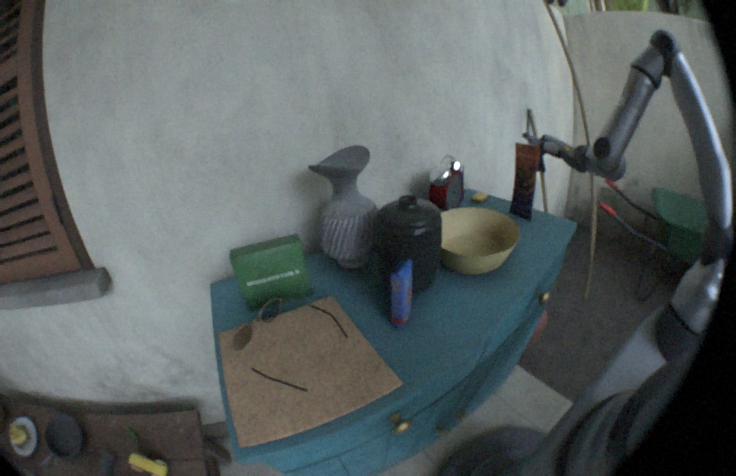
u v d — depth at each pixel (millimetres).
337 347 330
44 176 362
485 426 528
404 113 671
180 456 330
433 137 728
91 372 442
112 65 390
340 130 609
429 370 259
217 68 479
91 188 416
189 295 542
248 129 529
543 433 342
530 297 377
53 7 283
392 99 648
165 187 484
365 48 592
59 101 351
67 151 379
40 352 353
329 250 489
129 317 486
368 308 405
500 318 299
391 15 601
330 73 572
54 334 385
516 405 548
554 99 1121
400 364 282
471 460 389
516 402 561
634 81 192
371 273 498
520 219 539
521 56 888
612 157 260
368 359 299
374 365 287
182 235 514
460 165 634
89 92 380
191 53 452
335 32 556
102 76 386
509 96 875
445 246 516
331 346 334
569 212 1541
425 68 673
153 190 475
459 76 732
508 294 338
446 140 753
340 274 514
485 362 365
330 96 583
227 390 264
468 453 424
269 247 423
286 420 218
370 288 455
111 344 469
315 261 575
